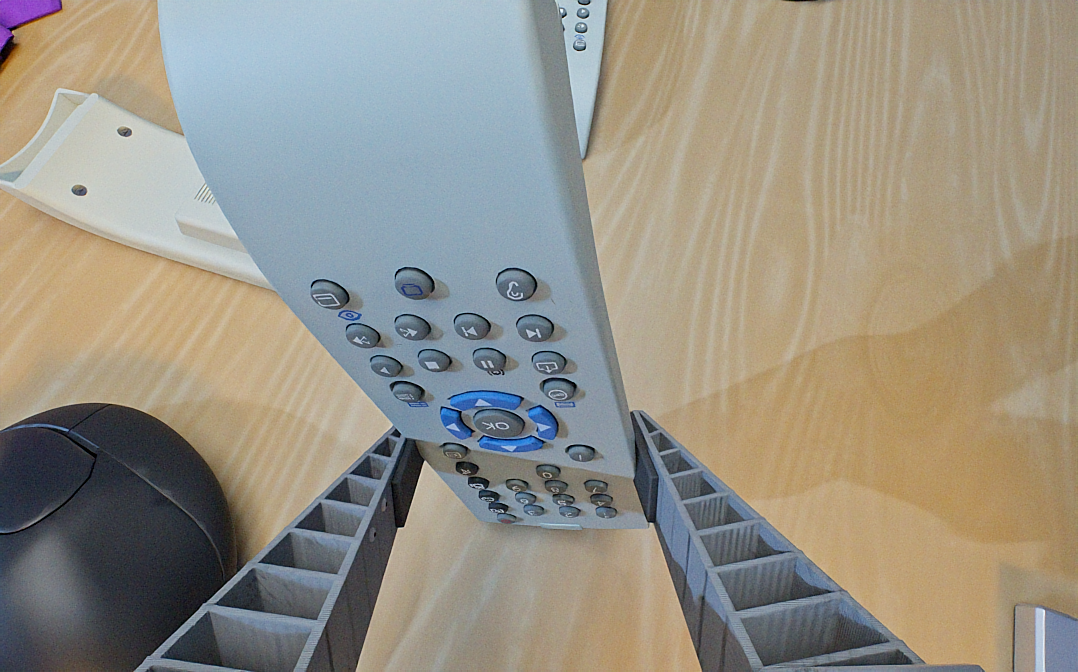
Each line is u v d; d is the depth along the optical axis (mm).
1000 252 254
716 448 216
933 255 253
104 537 161
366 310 98
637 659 188
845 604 85
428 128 71
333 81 71
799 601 85
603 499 152
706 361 230
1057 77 298
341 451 213
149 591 159
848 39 306
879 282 247
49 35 294
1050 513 209
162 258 244
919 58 301
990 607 196
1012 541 205
